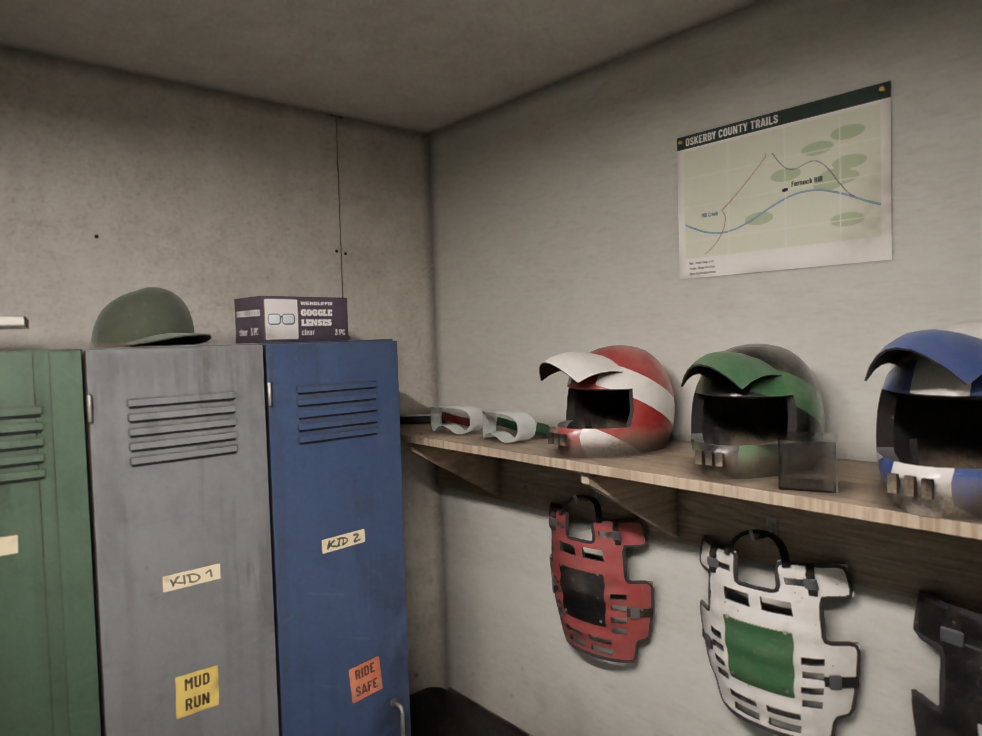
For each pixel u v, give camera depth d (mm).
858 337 1232
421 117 1980
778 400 1304
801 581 1331
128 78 1594
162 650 1226
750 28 1354
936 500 851
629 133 1582
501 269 1930
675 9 1360
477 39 1471
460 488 2084
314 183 1900
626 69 1580
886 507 915
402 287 2092
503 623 1997
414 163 2116
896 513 894
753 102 1357
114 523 1174
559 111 1740
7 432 1072
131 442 1190
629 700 1662
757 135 1352
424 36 1448
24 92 1464
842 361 1254
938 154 1126
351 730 1477
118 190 1583
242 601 1319
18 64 1456
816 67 1264
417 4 1308
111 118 1572
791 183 1306
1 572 1071
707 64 1427
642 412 1355
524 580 1921
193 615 1260
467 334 2057
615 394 1553
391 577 1538
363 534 1490
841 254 1245
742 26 1366
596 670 1737
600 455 1355
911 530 1163
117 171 1581
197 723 1267
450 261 2101
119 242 1586
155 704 1220
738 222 1391
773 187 1333
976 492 839
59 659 1123
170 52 1491
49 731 1115
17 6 1271
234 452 1304
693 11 1370
